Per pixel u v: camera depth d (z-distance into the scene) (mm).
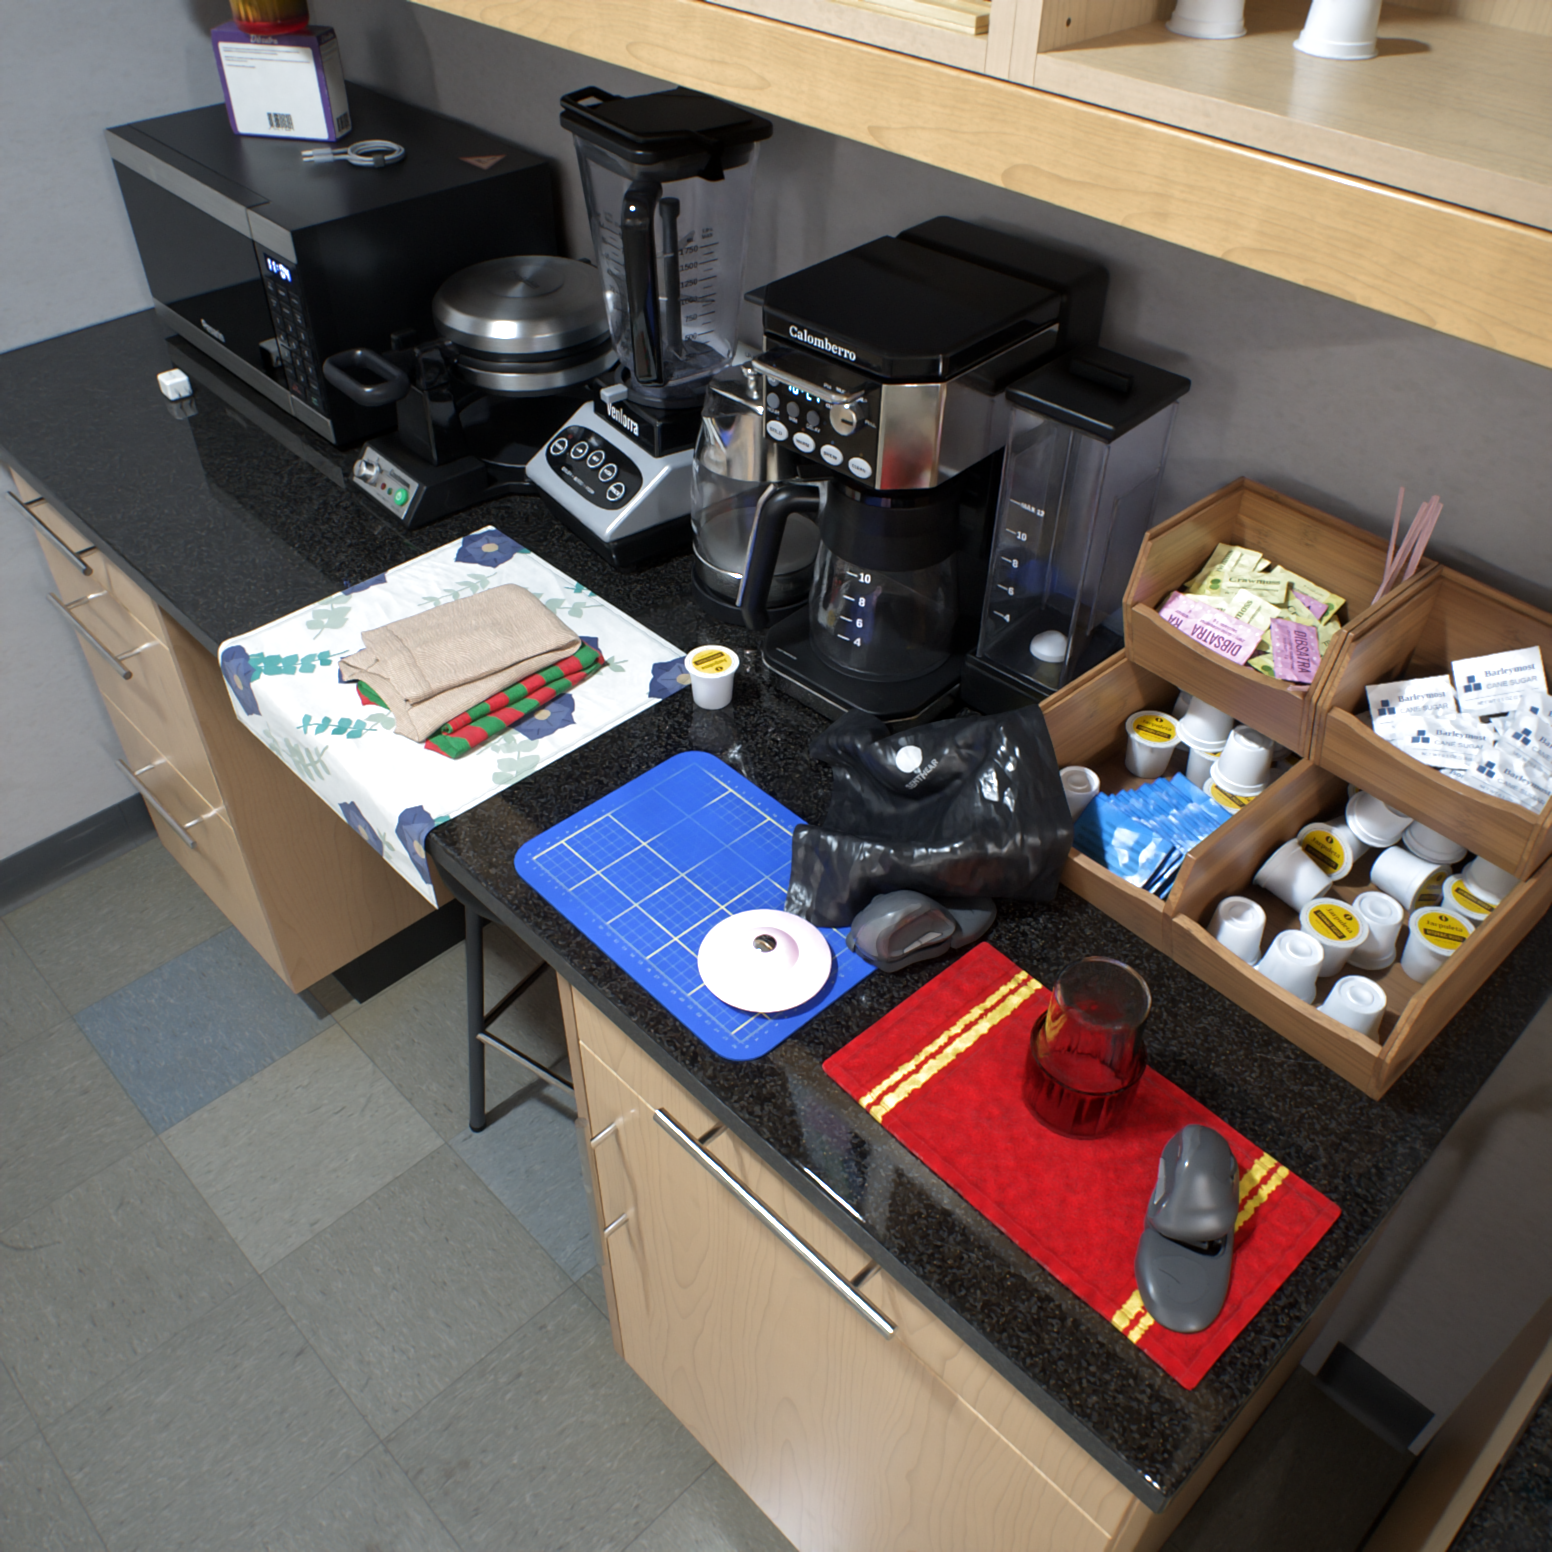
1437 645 1060
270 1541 1573
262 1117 2008
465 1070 2076
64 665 2167
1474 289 685
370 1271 1828
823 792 1211
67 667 2173
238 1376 1718
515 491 1581
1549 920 1105
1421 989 891
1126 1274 867
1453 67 801
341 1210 1896
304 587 1443
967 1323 851
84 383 1799
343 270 1539
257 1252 1846
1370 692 1027
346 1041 2114
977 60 836
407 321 1629
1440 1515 1031
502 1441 1664
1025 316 1064
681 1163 1163
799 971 1031
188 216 1667
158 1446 1651
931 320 1044
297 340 1587
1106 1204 904
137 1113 2009
